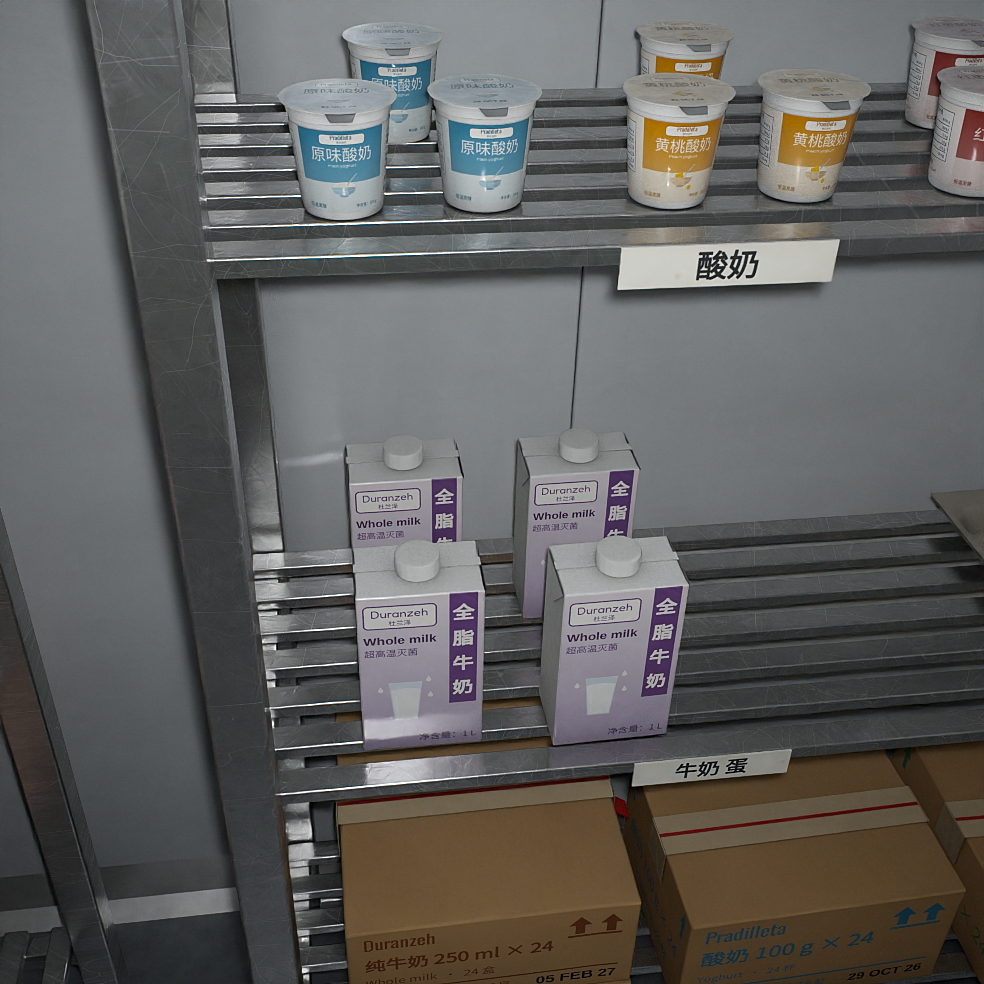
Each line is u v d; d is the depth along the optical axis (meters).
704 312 1.125
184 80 0.544
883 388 1.207
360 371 1.111
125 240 1.005
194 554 0.696
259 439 1.054
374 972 1.049
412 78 0.762
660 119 0.671
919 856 1.206
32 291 1.020
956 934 1.298
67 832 1.153
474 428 1.166
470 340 1.108
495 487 1.212
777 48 0.987
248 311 0.980
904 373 1.200
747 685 1.440
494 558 1.138
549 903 1.045
